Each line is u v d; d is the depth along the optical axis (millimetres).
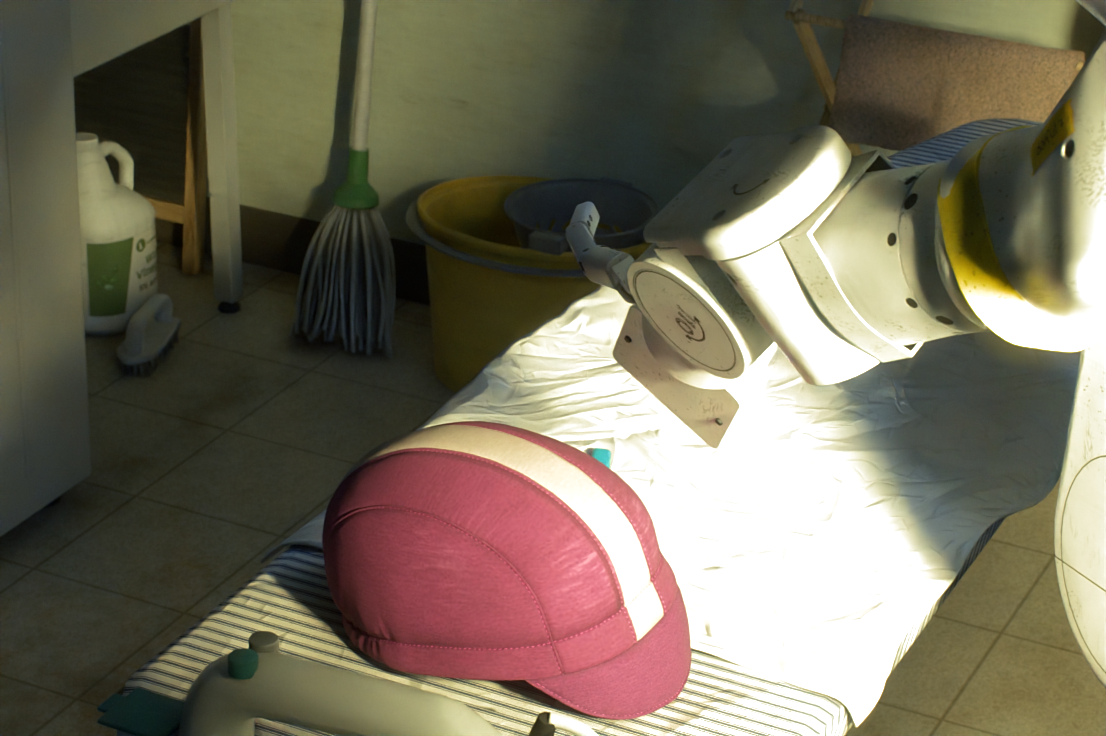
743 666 1587
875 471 1818
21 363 3433
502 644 1510
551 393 1912
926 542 1729
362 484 1568
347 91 4184
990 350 2000
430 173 4172
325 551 1595
